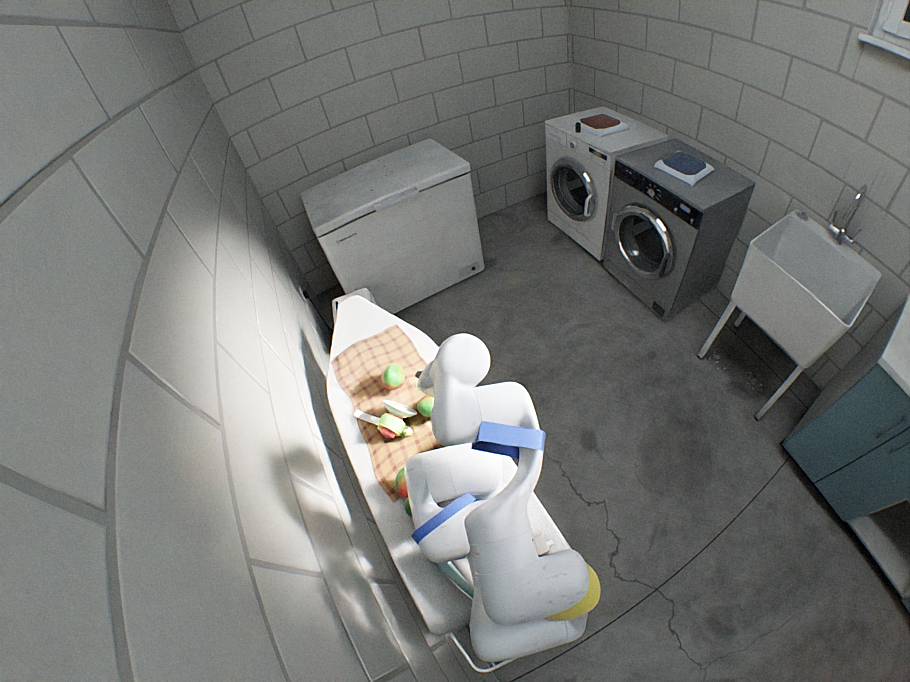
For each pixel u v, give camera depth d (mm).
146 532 259
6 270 189
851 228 1116
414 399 1061
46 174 264
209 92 1443
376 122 2054
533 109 2458
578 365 2043
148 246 509
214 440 491
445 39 1833
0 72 175
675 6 1307
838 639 839
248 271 1131
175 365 473
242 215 1358
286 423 856
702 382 1832
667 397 1826
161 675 168
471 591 677
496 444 546
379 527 855
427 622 697
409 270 2248
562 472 1703
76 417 236
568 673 1129
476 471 606
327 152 2043
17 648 83
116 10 496
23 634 92
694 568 1286
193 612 252
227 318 779
